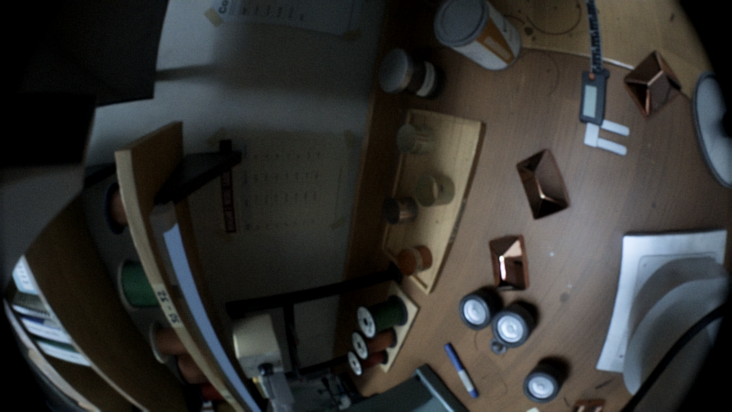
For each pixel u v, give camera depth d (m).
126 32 0.141
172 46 0.232
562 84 0.192
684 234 0.060
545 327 0.229
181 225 0.281
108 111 0.205
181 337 0.209
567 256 0.212
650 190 0.111
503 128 0.282
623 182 0.143
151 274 0.165
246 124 0.366
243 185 0.407
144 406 0.206
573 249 0.205
